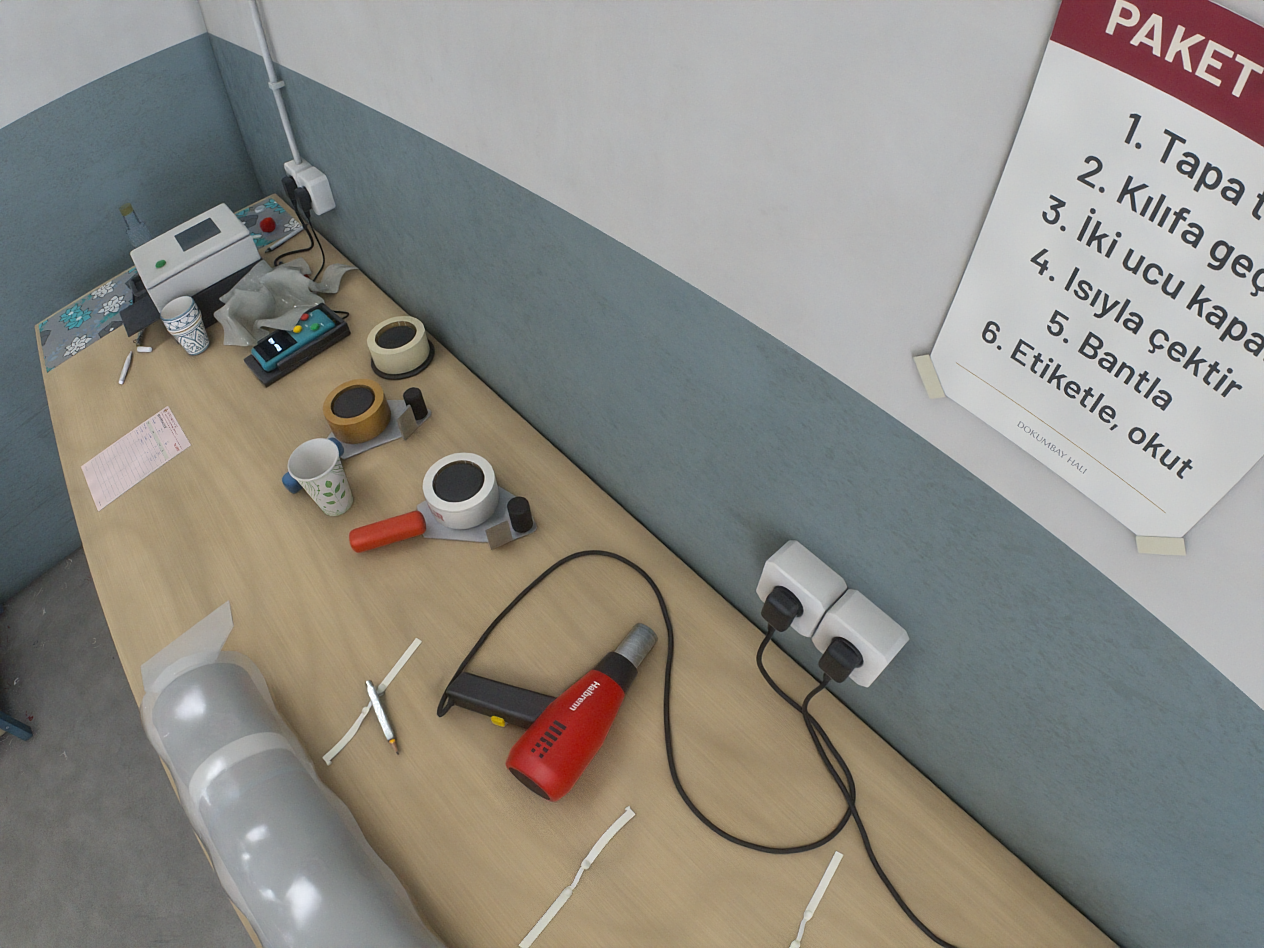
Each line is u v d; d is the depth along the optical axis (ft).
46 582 6.165
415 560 3.091
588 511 3.269
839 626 2.155
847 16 1.103
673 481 2.770
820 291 1.606
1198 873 1.517
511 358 3.333
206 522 3.199
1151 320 0.991
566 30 1.683
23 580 6.058
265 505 3.269
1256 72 0.631
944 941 2.080
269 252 4.718
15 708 5.251
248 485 3.347
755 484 2.323
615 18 1.530
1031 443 1.349
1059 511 1.394
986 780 2.193
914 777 2.490
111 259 5.087
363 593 2.979
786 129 1.386
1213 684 1.240
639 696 2.716
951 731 2.209
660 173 1.779
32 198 4.200
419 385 3.788
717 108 1.491
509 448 3.504
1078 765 1.758
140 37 4.073
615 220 2.059
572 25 1.654
